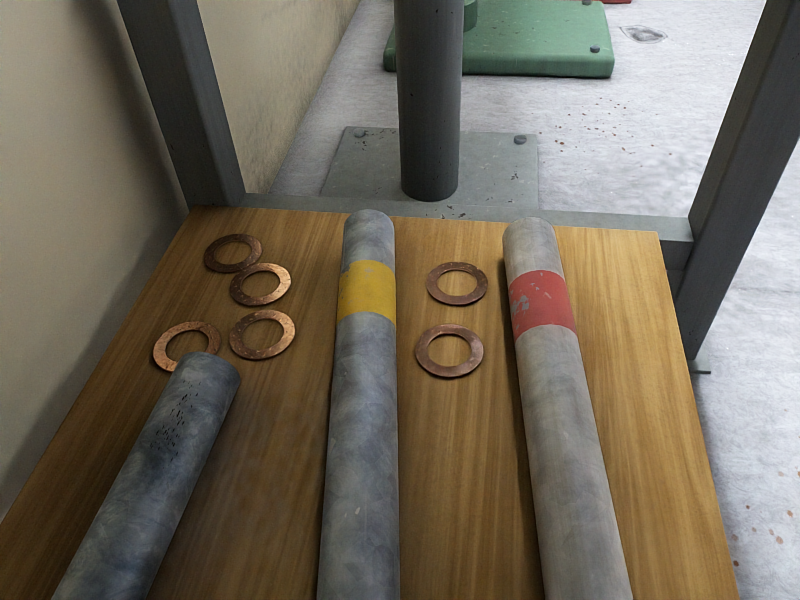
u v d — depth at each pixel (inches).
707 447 26.21
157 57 21.95
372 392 17.09
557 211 26.25
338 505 14.91
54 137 20.06
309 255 23.95
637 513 16.35
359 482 15.17
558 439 15.85
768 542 23.35
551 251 21.01
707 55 51.25
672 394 18.91
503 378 19.55
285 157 42.81
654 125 44.02
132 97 24.22
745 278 33.10
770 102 20.10
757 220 23.30
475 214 26.30
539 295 19.39
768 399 27.76
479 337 20.77
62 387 21.38
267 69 38.31
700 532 15.94
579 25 51.99
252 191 37.36
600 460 15.75
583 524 14.25
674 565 15.39
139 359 20.61
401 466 17.54
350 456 15.71
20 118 18.56
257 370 20.12
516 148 41.73
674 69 49.75
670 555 15.56
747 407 27.51
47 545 16.30
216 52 31.18
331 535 14.49
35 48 18.95
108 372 20.28
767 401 27.69
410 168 36.76
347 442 16.01
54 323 20.73
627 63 50.75
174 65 22.08
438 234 24.55
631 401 18.79
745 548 23.23
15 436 19.33
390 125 45.27
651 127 43.85
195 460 16.55
